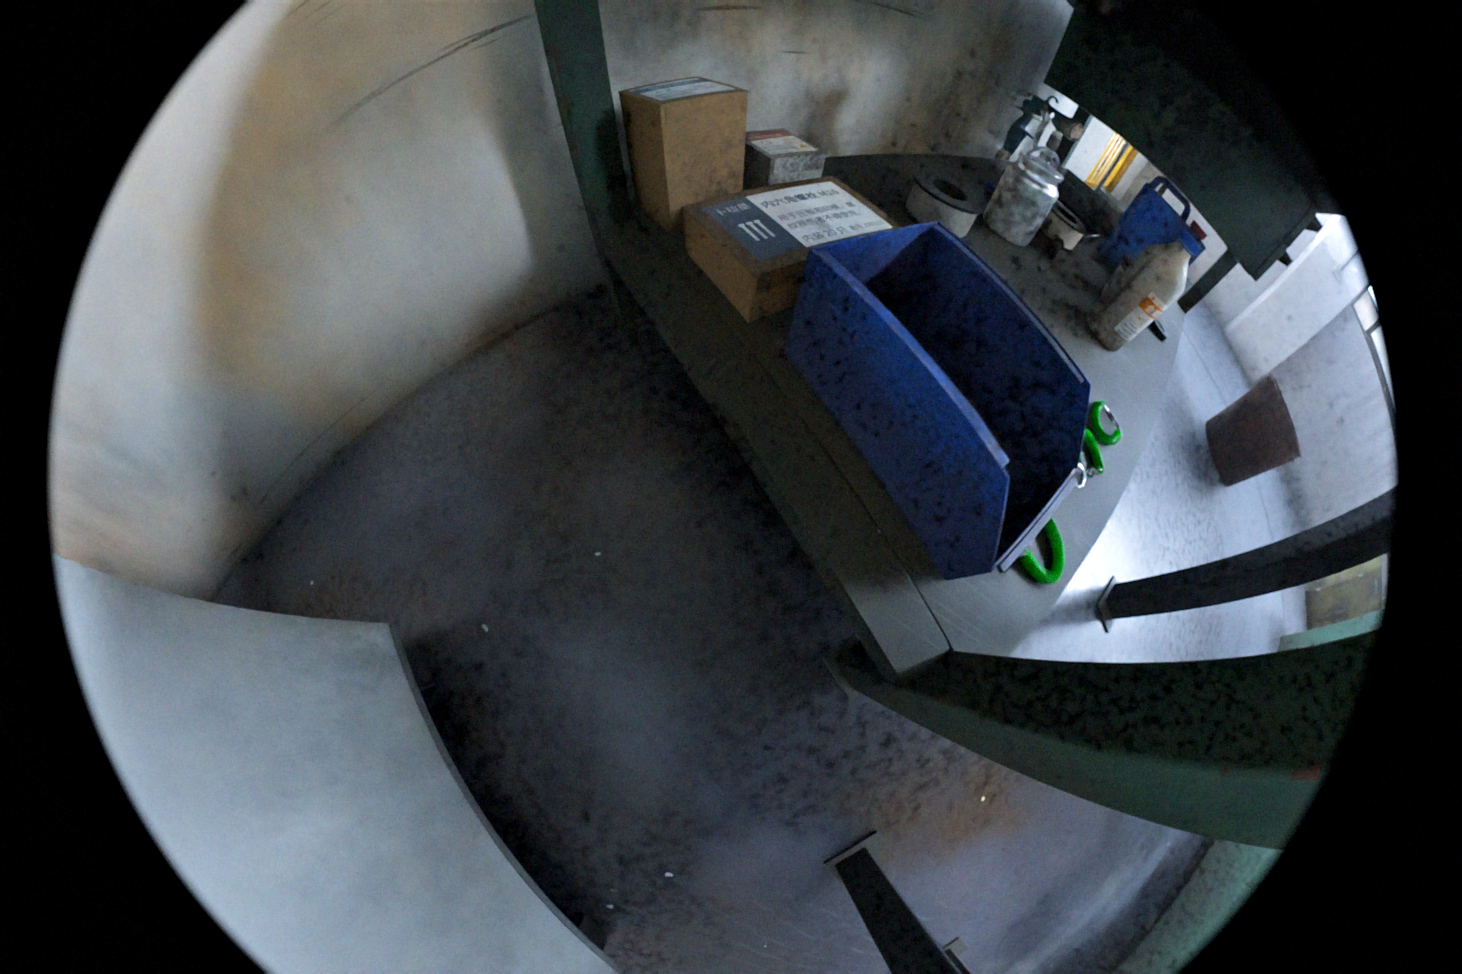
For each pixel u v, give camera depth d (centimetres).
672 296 35.2
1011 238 42.0
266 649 14.7
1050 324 37.0
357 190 21.7
